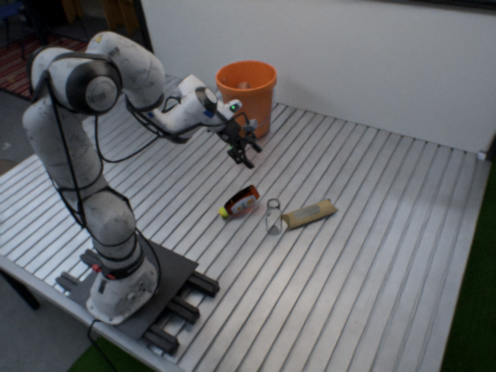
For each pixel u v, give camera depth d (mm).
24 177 1690
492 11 1273
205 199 1519
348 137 1762
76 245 1393
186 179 1609
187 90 1115
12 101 3648
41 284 1287
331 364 1044
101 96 740
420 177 1532
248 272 1267
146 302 1160
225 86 1583
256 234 1378
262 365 1065
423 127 1656
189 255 1331
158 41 2135
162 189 1575
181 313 1133
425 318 1119
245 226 1408
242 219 1433
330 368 1037
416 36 1440
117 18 4700
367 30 1518
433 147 1657
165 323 1164
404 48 1490
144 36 2123
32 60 782
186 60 2117
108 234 894
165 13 1984
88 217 909
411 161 1602
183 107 1092
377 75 1614
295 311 1160
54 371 1817
